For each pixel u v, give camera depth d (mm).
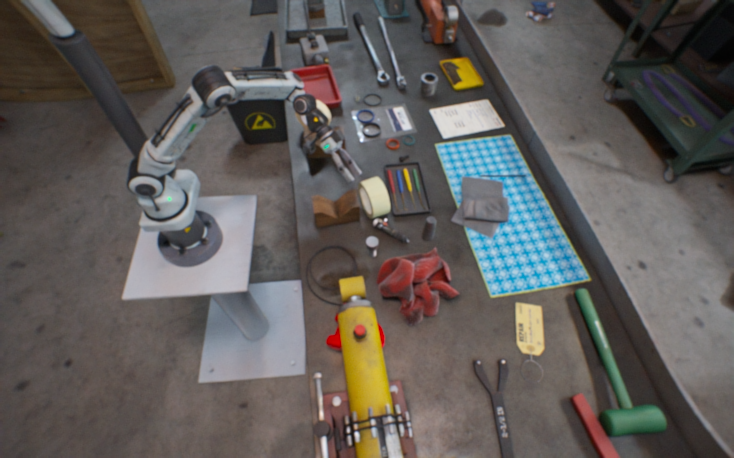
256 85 822
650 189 2280
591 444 770
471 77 1421
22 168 2270
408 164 1170
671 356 1730
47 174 2250
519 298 945
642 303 1874
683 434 776
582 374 848
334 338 834
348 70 1432
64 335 1726
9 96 2556
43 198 2152
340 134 949
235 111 2154
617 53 2476
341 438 735
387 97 1353
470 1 3454
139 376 1639
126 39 2444
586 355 871
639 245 2059
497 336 892
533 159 1202
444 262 952
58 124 2488
